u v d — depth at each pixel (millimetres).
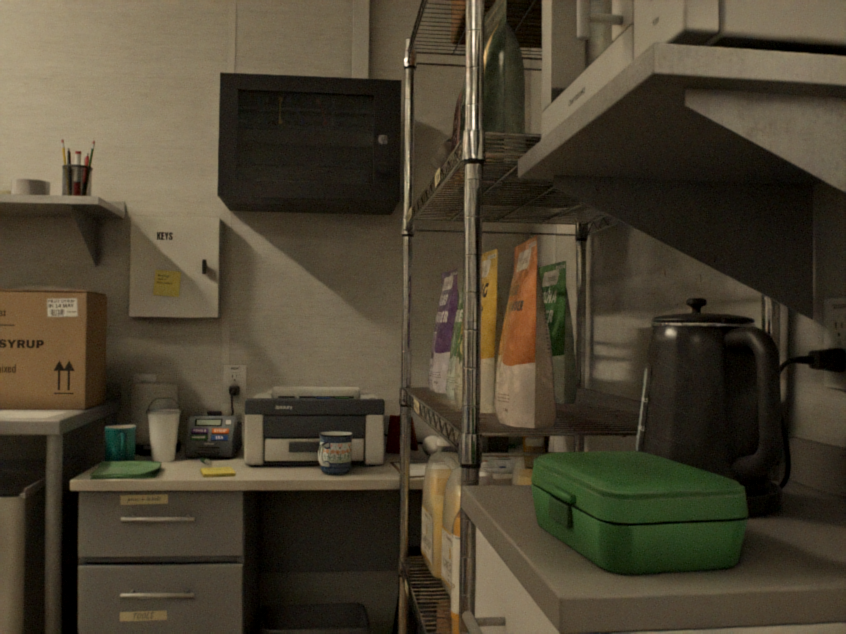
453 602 1432
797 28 662
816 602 649
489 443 2358
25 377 2139
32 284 2492
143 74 2538
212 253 2482
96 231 2502
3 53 2490
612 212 1070
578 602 626
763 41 666
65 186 2507
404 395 1927
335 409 2167
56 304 2151
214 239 2483
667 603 634
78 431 2501
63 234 2504
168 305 2465
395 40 2630
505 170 1375
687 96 673
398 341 2618
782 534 822
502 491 1038
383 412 2182
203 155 2556
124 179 2527
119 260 2522
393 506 2557
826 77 656
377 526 2550
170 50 2548
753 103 680
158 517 1929
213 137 2560
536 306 1267
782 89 672
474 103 1103
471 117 1104
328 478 2007
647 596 633
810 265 1101
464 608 1095
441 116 2643
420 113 2636
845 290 1037
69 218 2507
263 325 2570
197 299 2475
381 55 2624
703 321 931
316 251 2592
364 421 2176
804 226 1101
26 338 2140
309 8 2600
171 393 2368
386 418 2610
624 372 1810
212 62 2563
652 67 641
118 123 2527
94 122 2519
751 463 874
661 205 1078
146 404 2332
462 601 1096
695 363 928
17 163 2491
